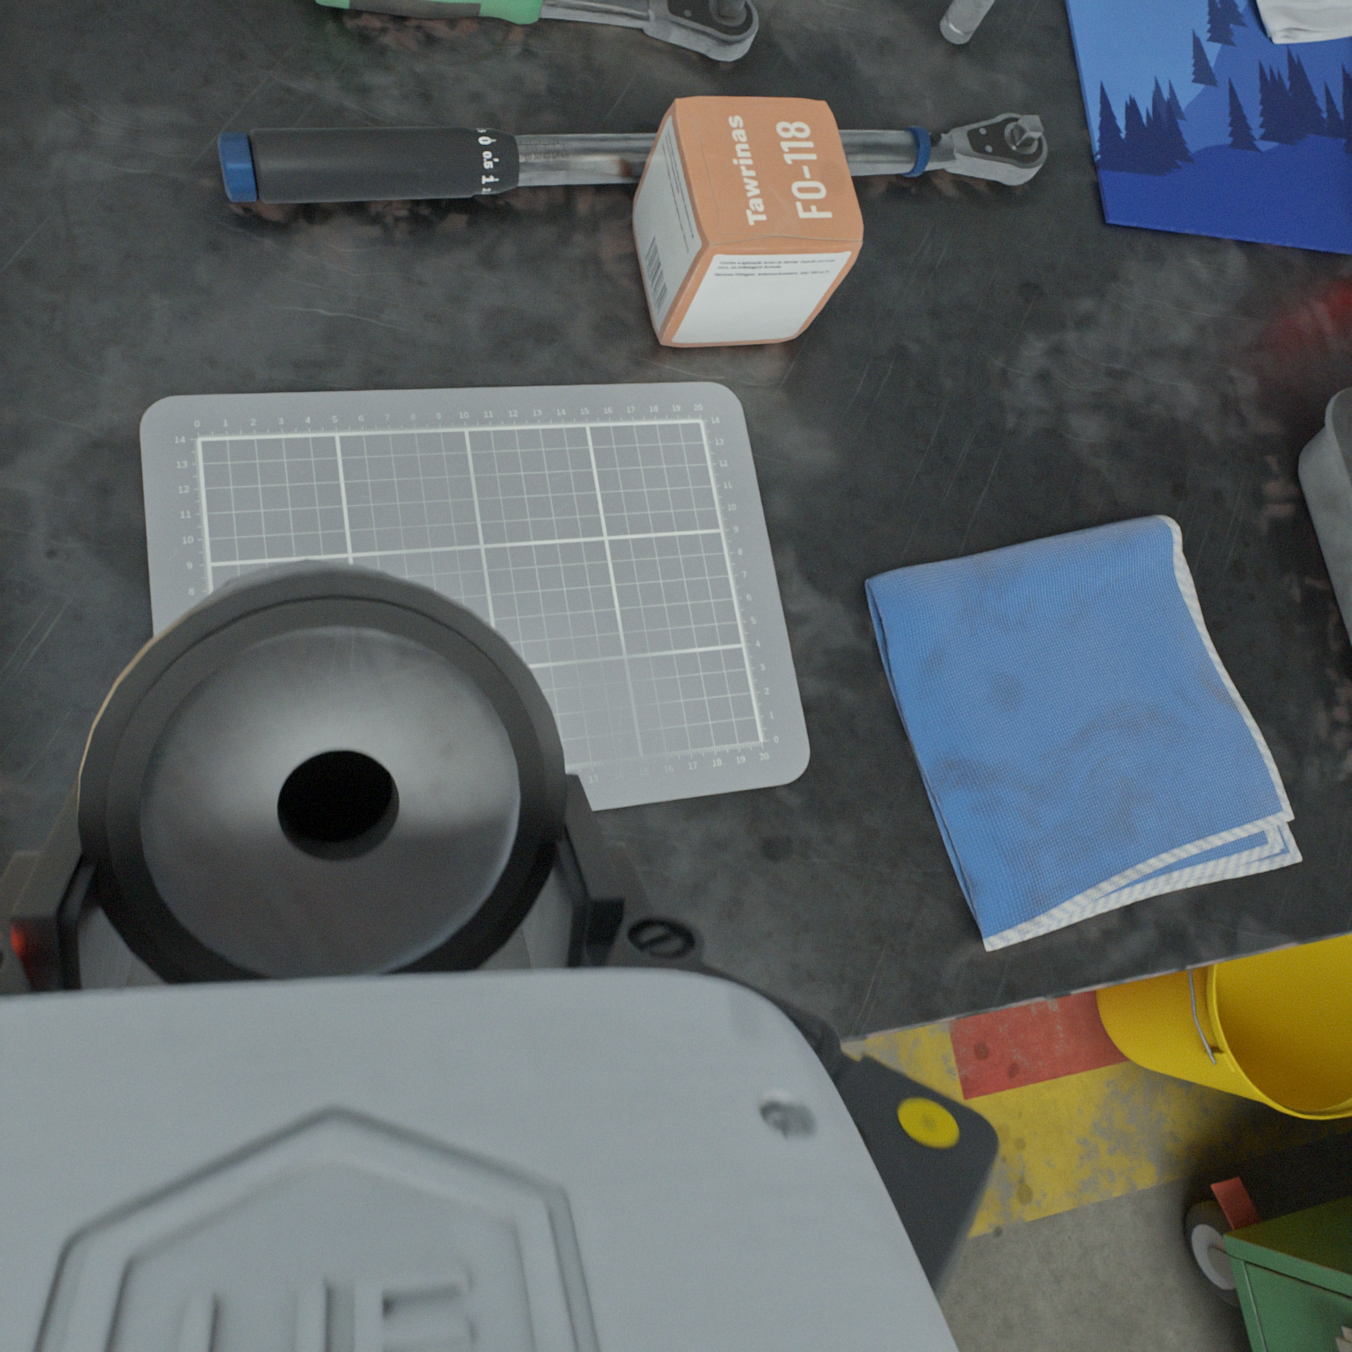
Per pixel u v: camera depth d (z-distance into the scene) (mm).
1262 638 511
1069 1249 1319
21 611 379
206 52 451
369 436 423
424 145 435
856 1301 85
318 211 445
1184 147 575
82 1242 80
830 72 532
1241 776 479
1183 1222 1364
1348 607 516
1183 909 464
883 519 475
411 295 446
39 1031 99
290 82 457
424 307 446
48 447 395
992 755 453
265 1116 92
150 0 450
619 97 497
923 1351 83
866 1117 132
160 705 144
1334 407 504
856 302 501
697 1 501
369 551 412
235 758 150
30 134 423
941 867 441
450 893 162
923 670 455
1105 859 451
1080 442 513
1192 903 466
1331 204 593
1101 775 464
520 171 454
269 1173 87
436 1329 76
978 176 532
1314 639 518
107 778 144
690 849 417
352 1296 79
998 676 463
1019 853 443
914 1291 88
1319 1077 1262
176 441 404
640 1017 111
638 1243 86
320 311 434
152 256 423
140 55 443
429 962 161
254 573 188
